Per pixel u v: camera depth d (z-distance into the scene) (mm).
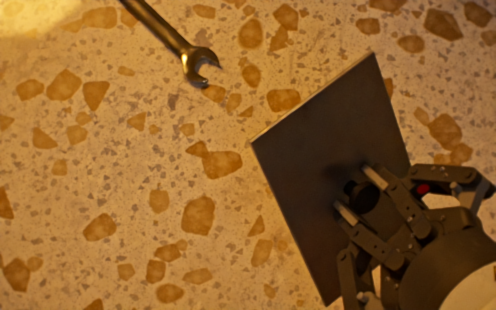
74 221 815
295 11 874
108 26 867
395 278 640
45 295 796
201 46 863
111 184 825
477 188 637
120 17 870
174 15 871
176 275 803
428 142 840
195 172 829
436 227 635
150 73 855
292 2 877
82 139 836
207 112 845
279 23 870
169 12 872
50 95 847
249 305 796
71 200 820
